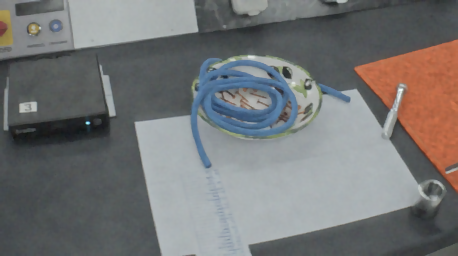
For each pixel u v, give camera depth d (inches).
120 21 47.41
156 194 33.82
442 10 54.25
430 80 44.51
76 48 46.12
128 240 30.59
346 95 42.24
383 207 33.54
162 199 33.51
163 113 40.35
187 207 33.08
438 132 39.29
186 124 39.48
